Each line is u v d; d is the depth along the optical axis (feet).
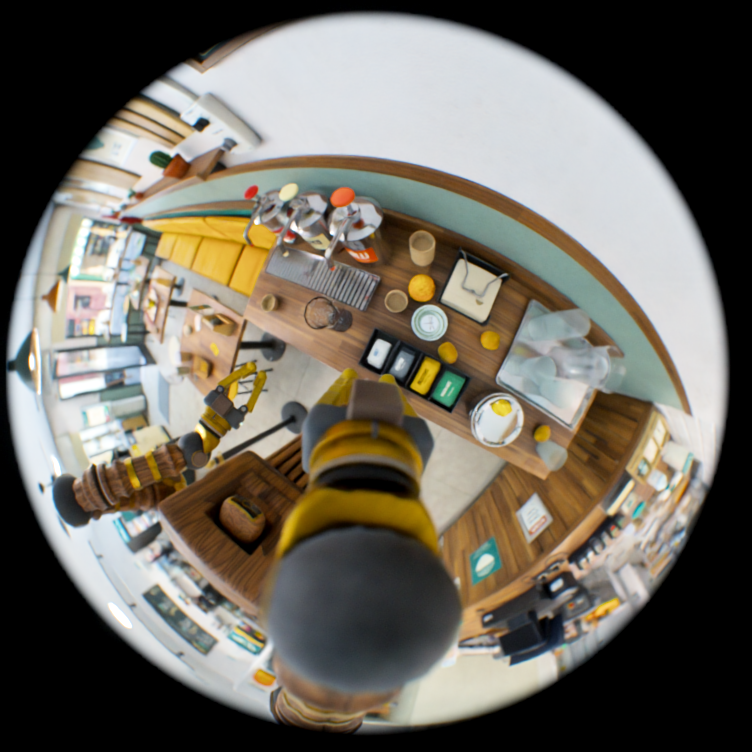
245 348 4.629
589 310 1.101
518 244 1.097
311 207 1.285
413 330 1.838
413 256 1.544
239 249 4.080
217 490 1.213
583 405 1.409
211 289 6.364
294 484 1.751
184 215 3.046
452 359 1.654
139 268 4.654
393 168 0.943
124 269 8.929
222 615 4.921
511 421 1.442
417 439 0.403
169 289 3.770
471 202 0.975
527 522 2.462
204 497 1.098
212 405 1.002
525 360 1.590
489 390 1.677
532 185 0.555
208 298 3.278
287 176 1.371
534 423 1.619
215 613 4.769
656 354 0.595
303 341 2.136
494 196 0.792
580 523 1.383
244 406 1.197
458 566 3.252
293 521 0.226
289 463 2.021
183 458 0.826
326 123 0.638
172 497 0.910
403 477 0.296
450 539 4.348
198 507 0.995
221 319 3.133
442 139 0.571
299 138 0.801
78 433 4.150
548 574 1.475
